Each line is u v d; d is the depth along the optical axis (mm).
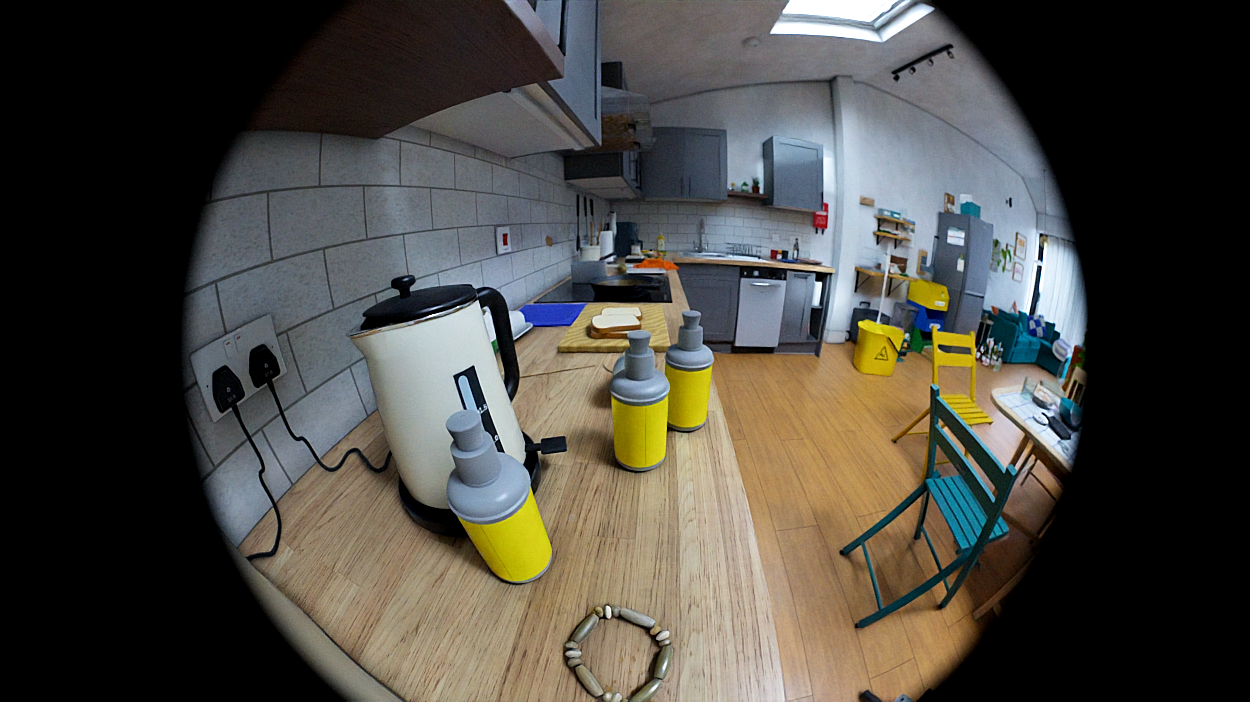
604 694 115
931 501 1000
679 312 966
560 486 320
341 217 322
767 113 2456
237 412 143
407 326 194
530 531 194
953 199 2253
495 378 275
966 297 2244
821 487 1302
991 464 353
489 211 812
